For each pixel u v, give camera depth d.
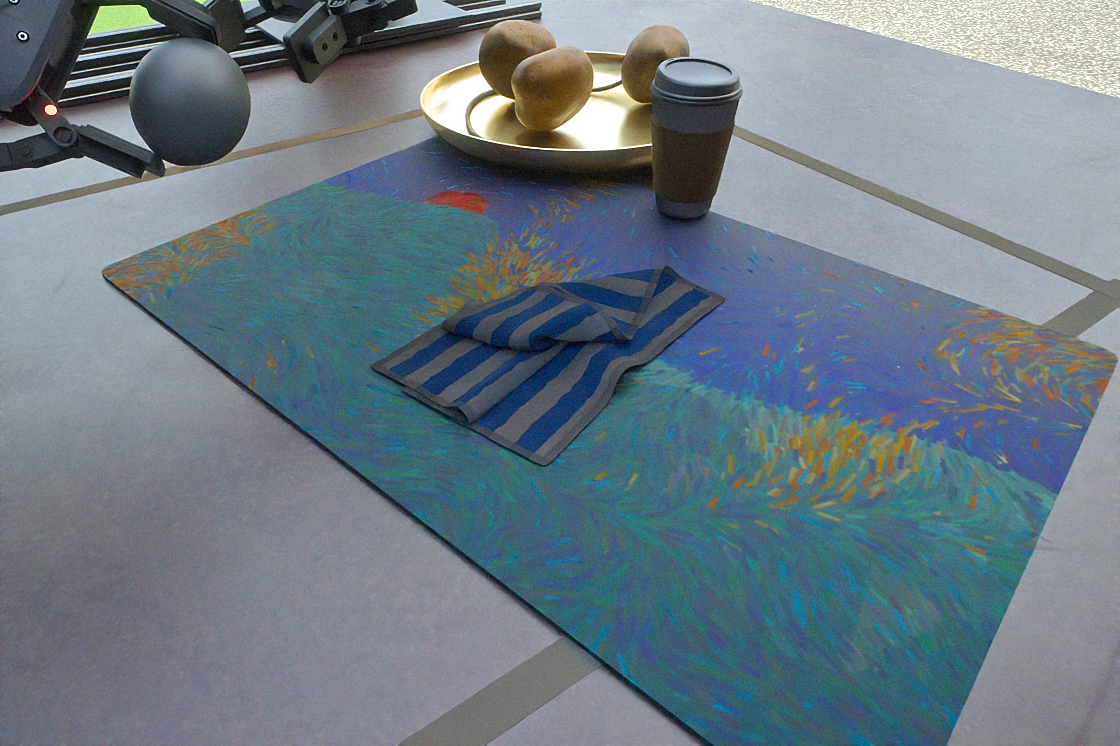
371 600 0.321
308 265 0.529
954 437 0.391
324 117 0.764
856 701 0.281
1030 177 0.646
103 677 0.294
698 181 0.551
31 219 0.593
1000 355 0.445
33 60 0.379
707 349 0.451
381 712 0.283
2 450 0.392
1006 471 0.372
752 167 0.664
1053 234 0.568
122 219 0.593
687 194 0.559
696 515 0.351
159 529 0.351
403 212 0.592
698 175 0.548
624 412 0.408
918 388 0.422
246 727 0.279
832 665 0.293
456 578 0.329
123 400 0.423
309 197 0.613
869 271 0.520
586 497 0.360
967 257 0.542
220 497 0.366
